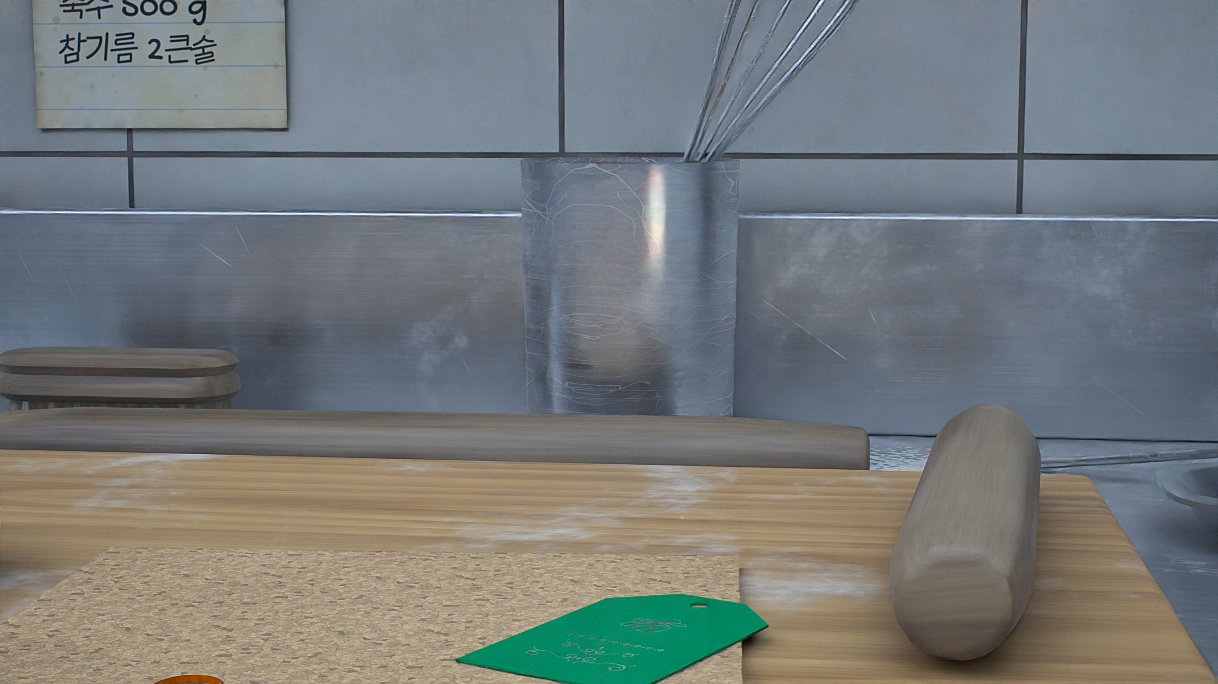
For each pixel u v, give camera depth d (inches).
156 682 18.35
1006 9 39.45
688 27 40.35
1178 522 31.60
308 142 41.72
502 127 41.13
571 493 28.60
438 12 41.00
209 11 41.51
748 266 39.86
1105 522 26.58
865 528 26.21
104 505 27.75
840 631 21.05
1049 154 39.70
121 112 42.05
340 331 41.18
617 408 35.56
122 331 41.83
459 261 40.65
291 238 41.07
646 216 35.05
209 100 41.75
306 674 18.91
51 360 37.91
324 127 41.64
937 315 39.48
